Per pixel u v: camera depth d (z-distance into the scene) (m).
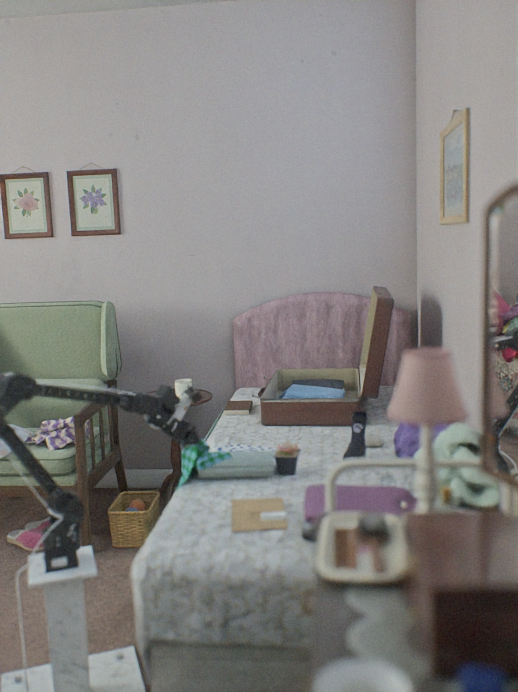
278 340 3.449
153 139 3.435
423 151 3.072
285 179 3.398
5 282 3.623
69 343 3.342
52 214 3.544
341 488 1.820
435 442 2.022
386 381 3.425
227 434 2.660
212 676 1.685
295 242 3.439
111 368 3.254
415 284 3.410
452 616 0.863
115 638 2.296
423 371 1.234
